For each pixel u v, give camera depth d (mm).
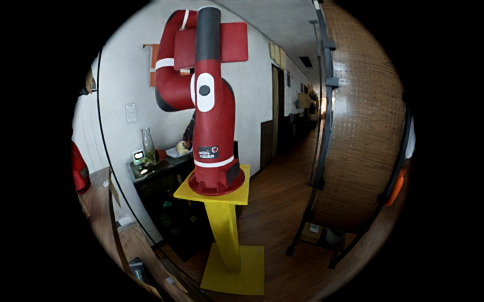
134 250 210
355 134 462
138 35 477
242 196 371
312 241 779
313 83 6219
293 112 3558
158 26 560
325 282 507
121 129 604
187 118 1033
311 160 2707
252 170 2110
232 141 408
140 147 742
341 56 386
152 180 544
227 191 380
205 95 327
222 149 378
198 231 851
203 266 779
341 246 659
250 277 690
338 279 481
